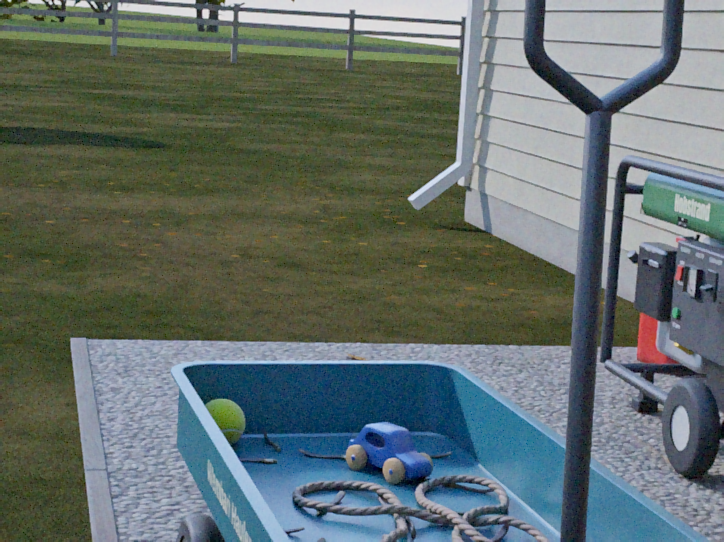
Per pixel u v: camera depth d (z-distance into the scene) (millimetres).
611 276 3521
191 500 2677
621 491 1624
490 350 4112
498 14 6595
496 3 6603
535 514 1853
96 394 3382
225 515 1696
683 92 4701
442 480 1940
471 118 6751
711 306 3029
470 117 6750
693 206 3183
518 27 6300
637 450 3184
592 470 1697
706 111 4526
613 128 5247
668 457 3037
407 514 1790
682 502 2838
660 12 4893
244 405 2121
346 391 2157
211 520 1978
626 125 5139
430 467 1954
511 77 6382
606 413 3487
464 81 6750
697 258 3098
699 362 3291
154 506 2632
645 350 4029
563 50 5769
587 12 5538
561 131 5743
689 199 3203
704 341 3056
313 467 2001
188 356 3819
